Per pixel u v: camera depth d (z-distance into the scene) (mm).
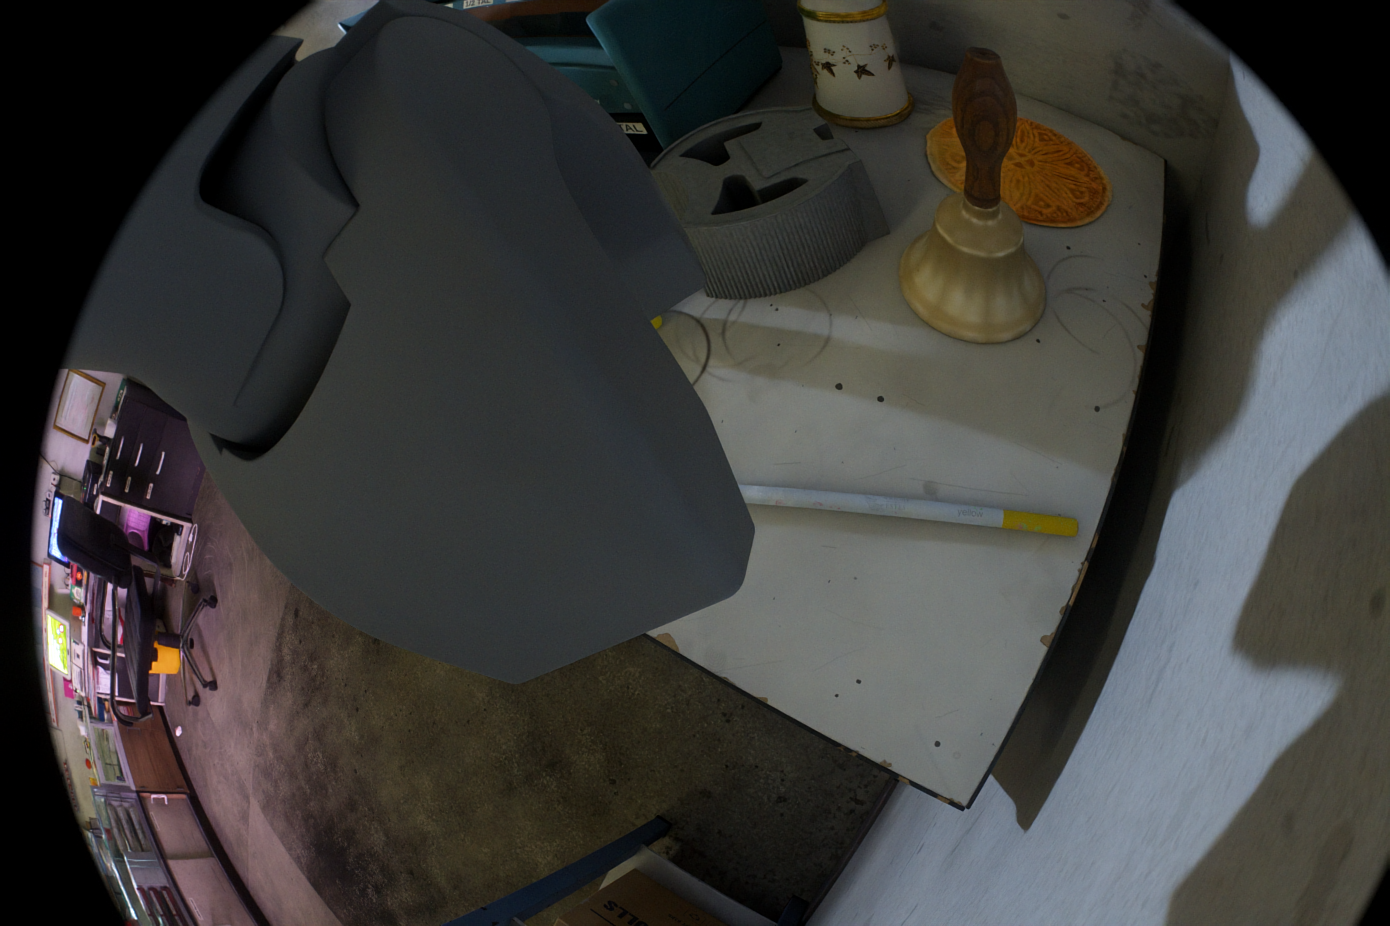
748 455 290
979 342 267
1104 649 258
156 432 1453
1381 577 54
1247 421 156
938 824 434
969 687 247
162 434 1498
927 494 265
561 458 68
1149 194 250
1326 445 90
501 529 77
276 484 72
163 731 1696
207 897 1147
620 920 736
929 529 262
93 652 1202
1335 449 84
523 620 96
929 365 273
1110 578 300
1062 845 185
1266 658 103
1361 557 65
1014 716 240
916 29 275
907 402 274
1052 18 188
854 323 287
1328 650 73
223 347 51
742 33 268
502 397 62
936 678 251
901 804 715
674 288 147
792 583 275
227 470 72
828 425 282
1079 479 246
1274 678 95
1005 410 260
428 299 54
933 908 298
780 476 284
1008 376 262
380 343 57
